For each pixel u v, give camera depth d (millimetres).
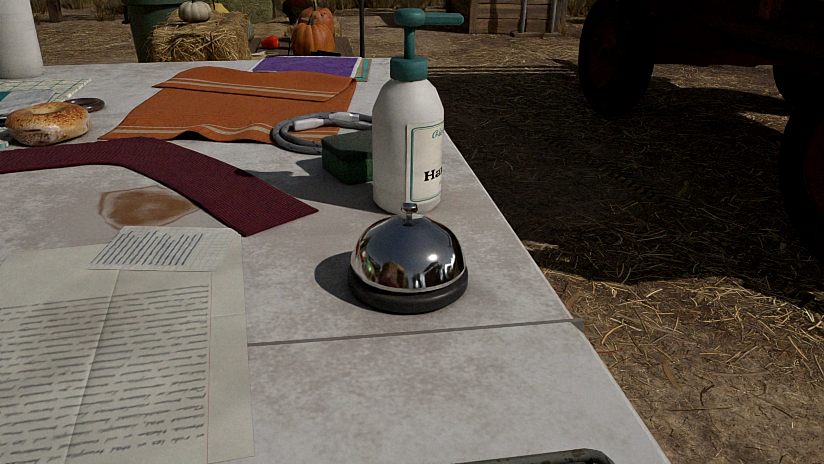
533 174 2721
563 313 408
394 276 394
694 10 3193
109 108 841
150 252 469
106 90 933
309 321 394
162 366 349
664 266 1993
